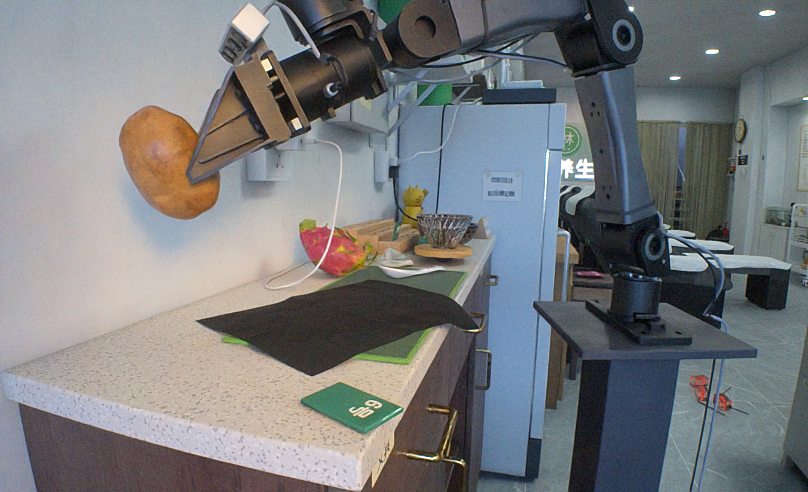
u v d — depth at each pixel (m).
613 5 0.512
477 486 1.529
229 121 0.378
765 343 2.904
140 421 0.310
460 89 2.437
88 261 0.445
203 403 0.324
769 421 1.887
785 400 2.075
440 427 0.636
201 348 0.432
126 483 0.341
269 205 0.777
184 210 0.391
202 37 0.587
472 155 1.449
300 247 0.893
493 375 1.529
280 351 0.421
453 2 0.456
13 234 0.366
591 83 0.558
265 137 0.384
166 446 0.307
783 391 2.175
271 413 0.314
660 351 0.531
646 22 4.702
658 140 7.911
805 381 1.455
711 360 2.634
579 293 2.441
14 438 0.367
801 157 5.399
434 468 0.599
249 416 0.309
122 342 0.438
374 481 0.335
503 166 1.429
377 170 1.296
